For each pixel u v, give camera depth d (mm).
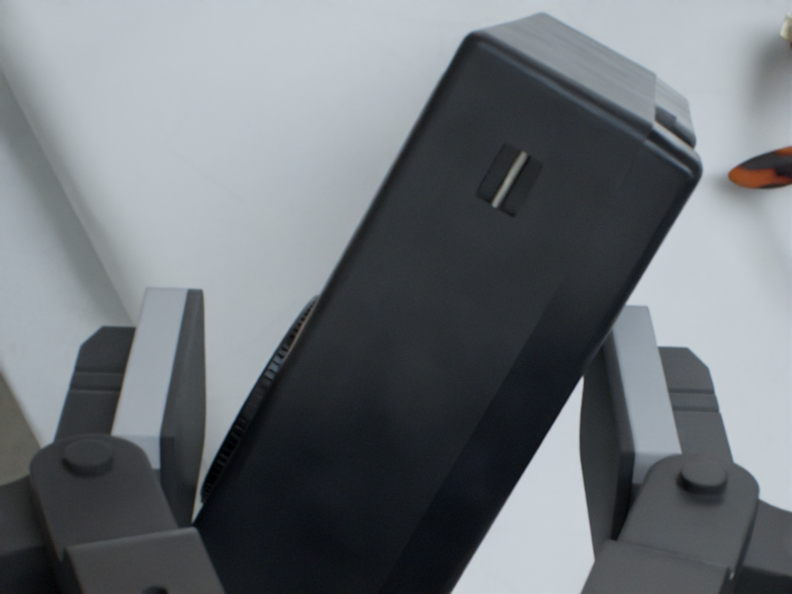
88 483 196
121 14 330
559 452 343
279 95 331
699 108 326
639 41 324
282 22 328
